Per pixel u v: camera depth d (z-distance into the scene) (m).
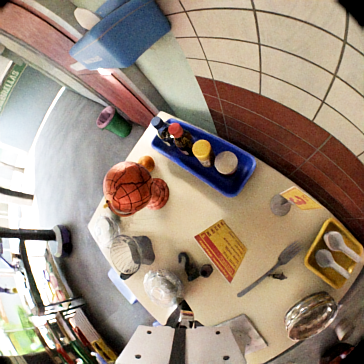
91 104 2.454
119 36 0.117
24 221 3.956
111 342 1.159
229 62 0.171
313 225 0.243
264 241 0.295
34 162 4.240
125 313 1.178
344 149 0.120
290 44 0.075
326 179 0.213
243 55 0.141
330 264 0.180
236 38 0.118
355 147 0.095
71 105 3.218
